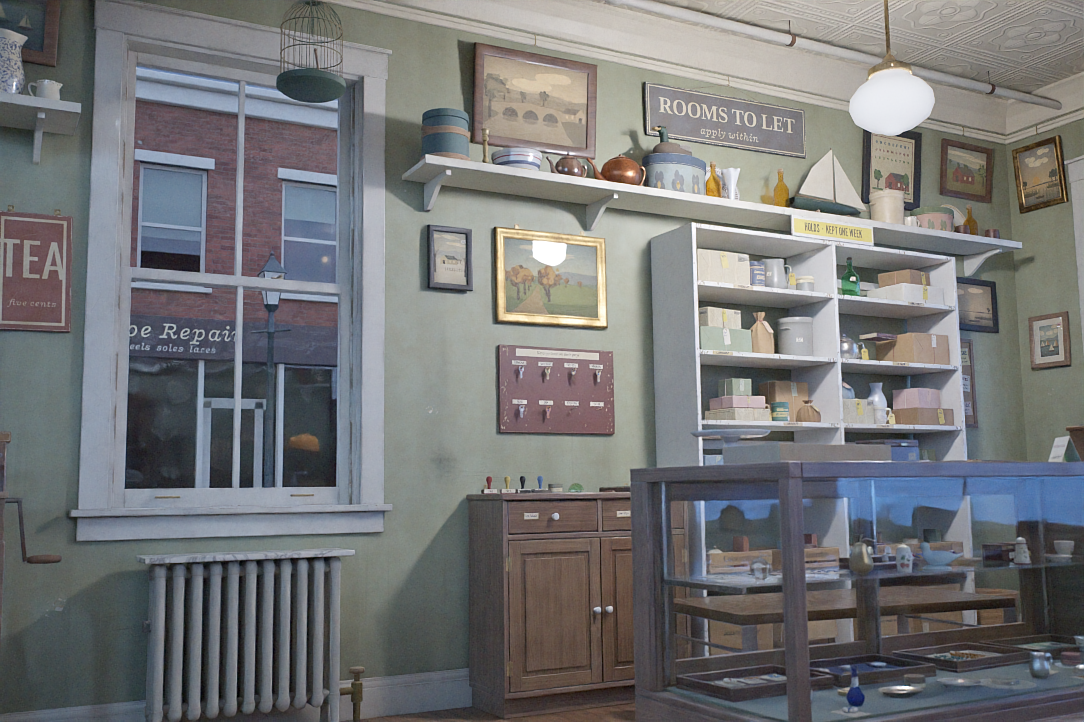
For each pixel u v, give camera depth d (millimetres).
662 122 5133
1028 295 6188
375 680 4180
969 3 4968
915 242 5717
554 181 4506
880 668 2728
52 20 3853
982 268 6147
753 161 5415
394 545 4287
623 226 4990
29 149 3809
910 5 4981
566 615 4234
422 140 4382
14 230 3739
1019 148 6208
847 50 5254
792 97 5572
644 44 5127
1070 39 5384
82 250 3855
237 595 3767
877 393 5372
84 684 3700
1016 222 6282
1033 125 6209
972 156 6153
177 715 3623
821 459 2422
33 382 3730
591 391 4785
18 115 3647
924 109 3889
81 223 3863
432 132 4325
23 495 3676
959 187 6101
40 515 3694
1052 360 6001
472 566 4377
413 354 4418
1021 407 6172
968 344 6001
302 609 3866
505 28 4806
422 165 4262
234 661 3734
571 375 4745
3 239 3719
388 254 4415
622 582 4373
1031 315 6164
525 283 4695
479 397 4539
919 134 5915
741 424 4757
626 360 4914
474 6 4704
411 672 4261
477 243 4617
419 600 4311
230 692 3716
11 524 3648
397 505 4312
